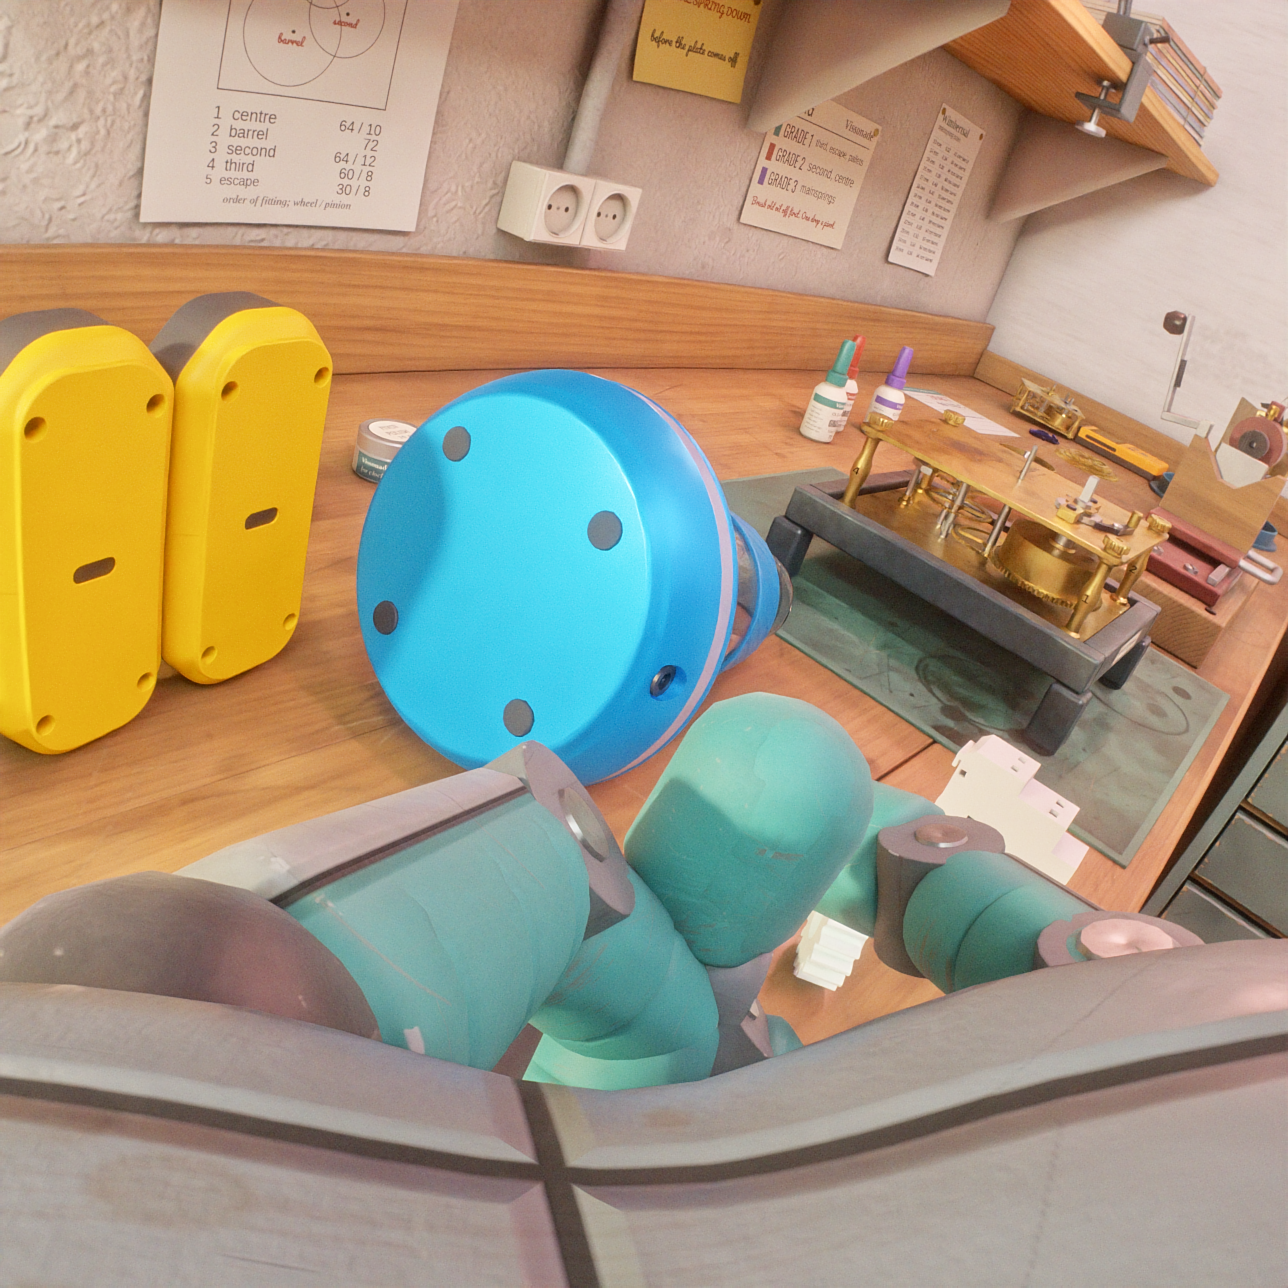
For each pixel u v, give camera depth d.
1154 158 1.145
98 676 0.286
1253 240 1.207
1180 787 0.498
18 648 0.256
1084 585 0.468
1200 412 1.321
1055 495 0.519
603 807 0.355
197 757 0.316
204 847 0.284
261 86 0.533
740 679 0.463
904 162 1.091
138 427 0.256
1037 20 0.709
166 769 0.306
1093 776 0.476
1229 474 0.747
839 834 0.090
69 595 0.261
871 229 1.121
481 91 0.651
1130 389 1.382
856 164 1.024
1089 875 0.402
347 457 0.558
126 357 0.243
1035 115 1.232
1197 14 1.164
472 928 0.050
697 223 0.898
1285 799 0.956
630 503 0.283
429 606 0.323
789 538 0.547
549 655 0.299
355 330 0.665
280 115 0.554
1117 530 0.484
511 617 0.306
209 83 0.509
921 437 0.537
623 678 0.287
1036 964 0.090
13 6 0.409
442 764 0.350
